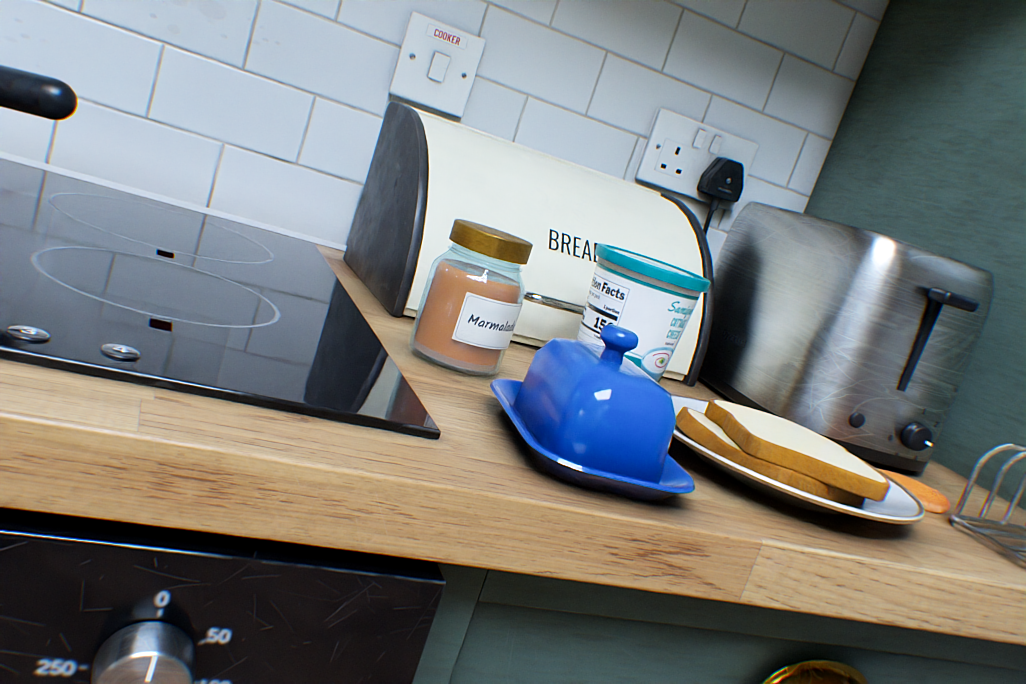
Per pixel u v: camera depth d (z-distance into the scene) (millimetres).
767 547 507
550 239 815
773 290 840
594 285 724
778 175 1157
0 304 458
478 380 642
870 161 1099
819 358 771
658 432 501
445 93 979
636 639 560
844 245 773
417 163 777
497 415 573
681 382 893
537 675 543
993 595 580
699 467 610
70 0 853
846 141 1145
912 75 1071
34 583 378
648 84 1063
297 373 503
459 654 520
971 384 906
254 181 951
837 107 1155
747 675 599
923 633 630
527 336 808
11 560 372
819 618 594
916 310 761
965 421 903
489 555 449
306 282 745
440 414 536
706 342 881
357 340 616
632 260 689
